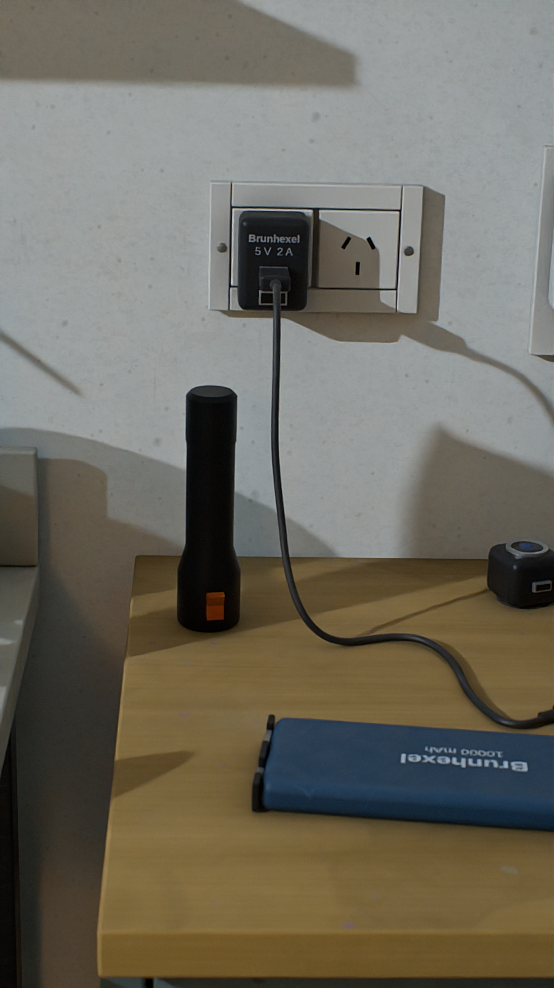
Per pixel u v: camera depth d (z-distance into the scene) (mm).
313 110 978
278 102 975
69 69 965
